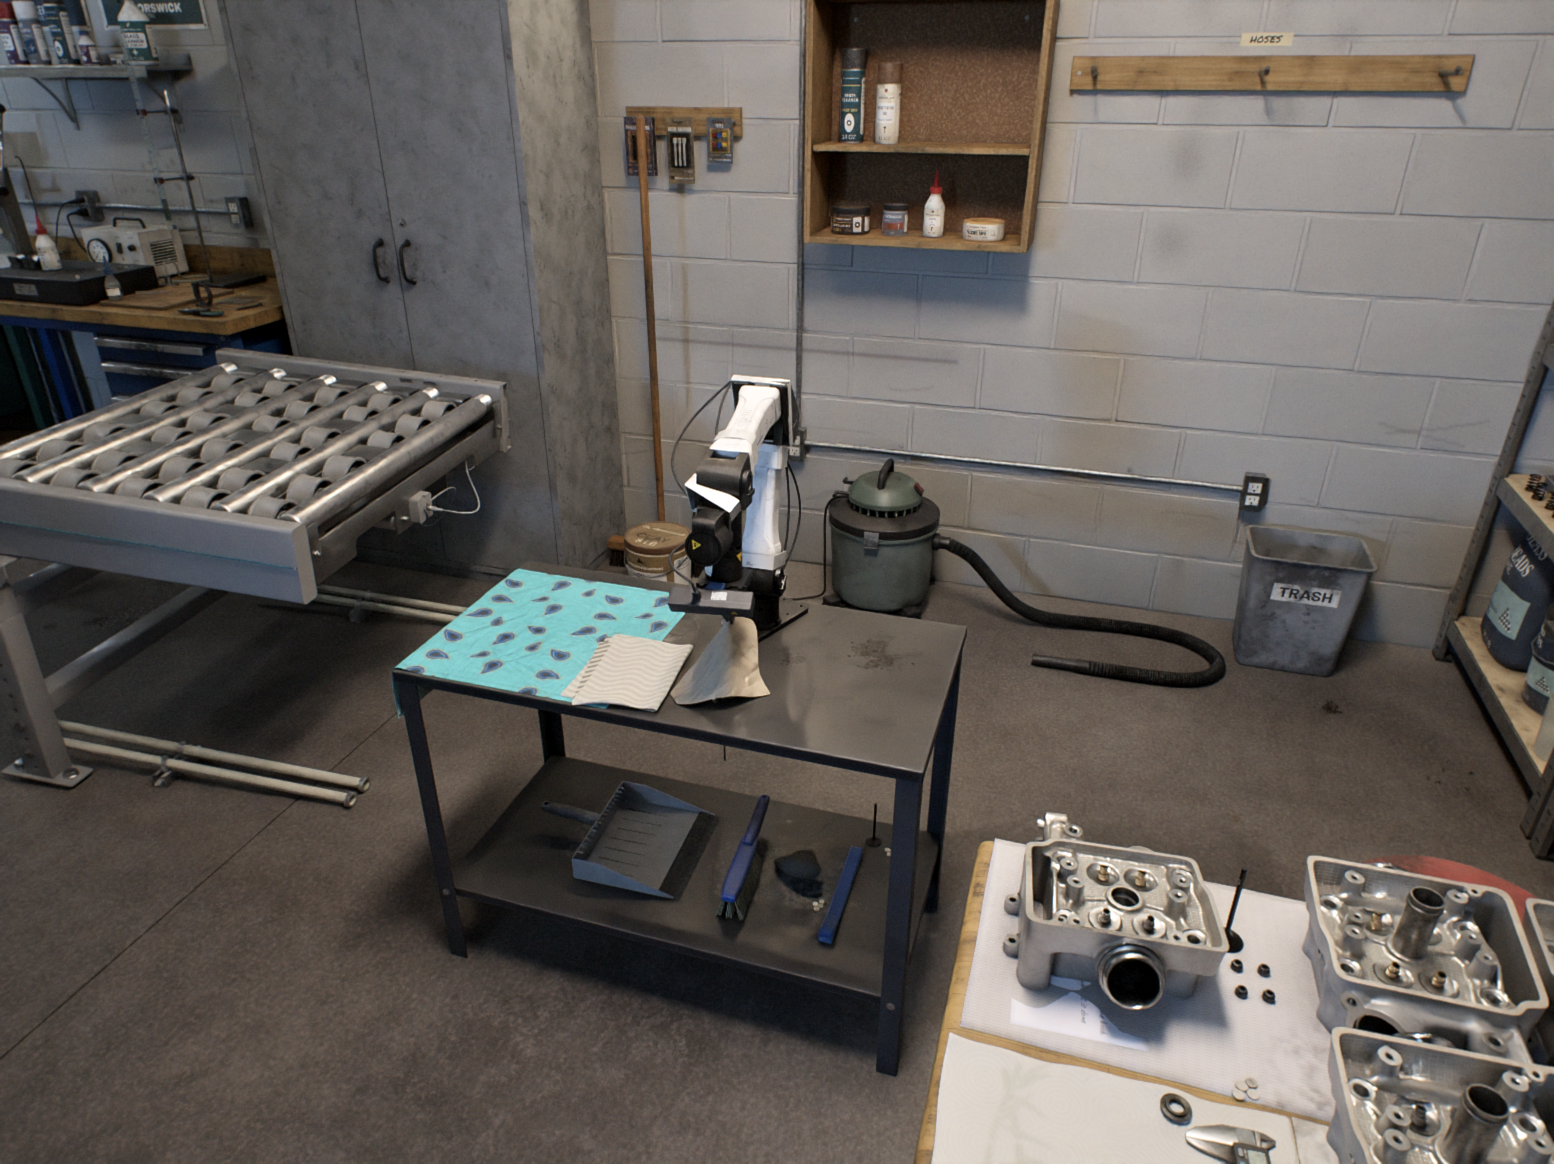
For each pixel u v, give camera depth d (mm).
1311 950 1015
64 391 4183
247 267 3719
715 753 2586
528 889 1909
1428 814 2372
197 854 2255
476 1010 1881
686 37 2940
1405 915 930
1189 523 3100
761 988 1925
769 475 1698
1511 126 2446
